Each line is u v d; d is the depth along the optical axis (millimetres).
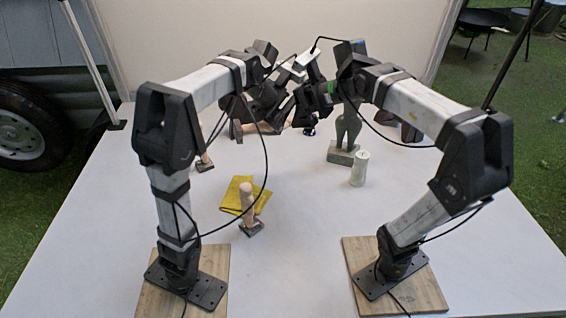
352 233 850
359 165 927
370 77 566
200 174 1022
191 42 1232
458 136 417
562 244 1783
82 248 820
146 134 502
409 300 700
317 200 937
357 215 895
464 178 428
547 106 2848
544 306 703
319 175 1015
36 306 709
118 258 798
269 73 681
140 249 817
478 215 892
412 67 1364
